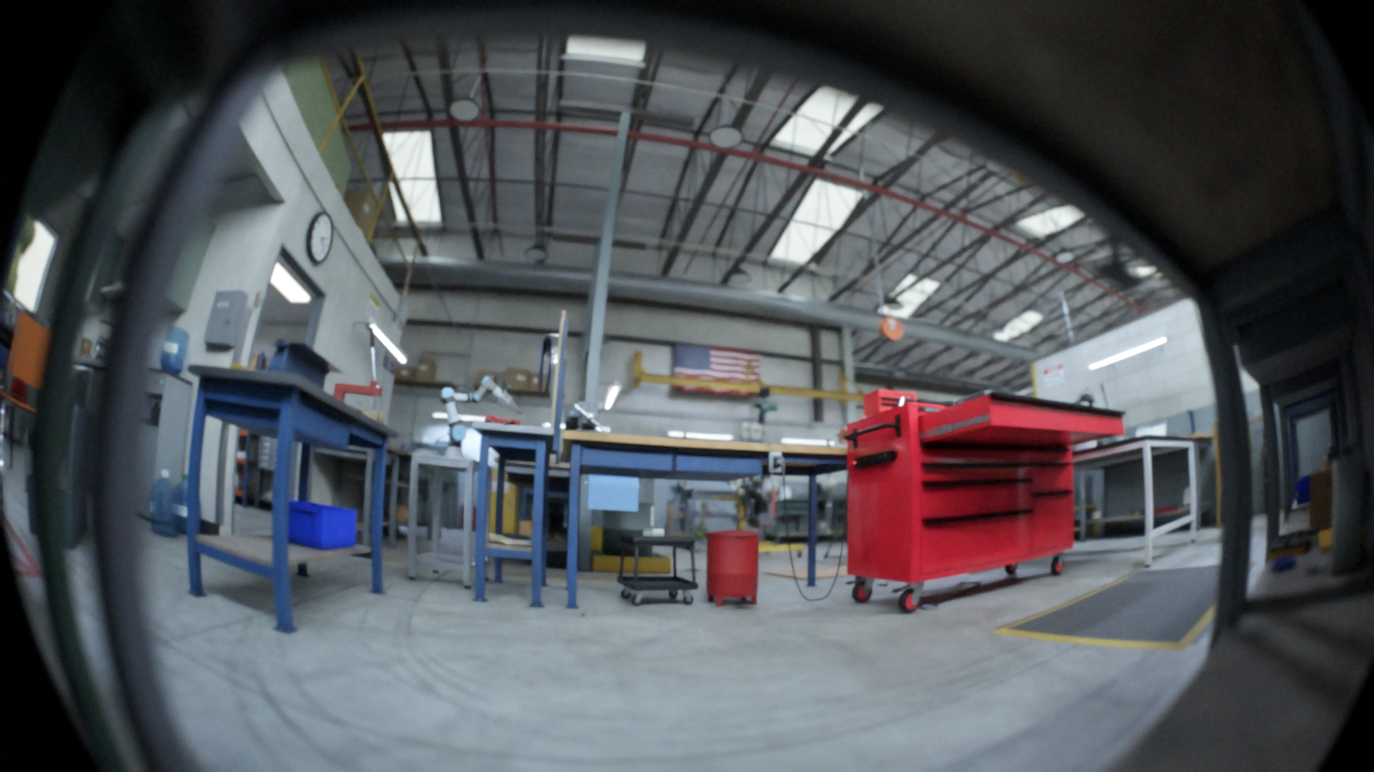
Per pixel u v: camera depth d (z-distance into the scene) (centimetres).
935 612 207.6
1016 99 34.5
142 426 14.0
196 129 14.8
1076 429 201.0
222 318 194.1
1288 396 83.9
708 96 648.6
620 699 110.8
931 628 177.1
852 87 32.7
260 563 97.8
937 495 224.4
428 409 826.7
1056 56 27.4
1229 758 11.0
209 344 191.9
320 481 336.7
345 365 386.0
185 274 179.8
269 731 42.9
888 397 268.0
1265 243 36.4
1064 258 660.4
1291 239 29.5
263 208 221.9
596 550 461.9
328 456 355.0
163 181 13.5
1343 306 26.0
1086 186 40.2
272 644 81.4
